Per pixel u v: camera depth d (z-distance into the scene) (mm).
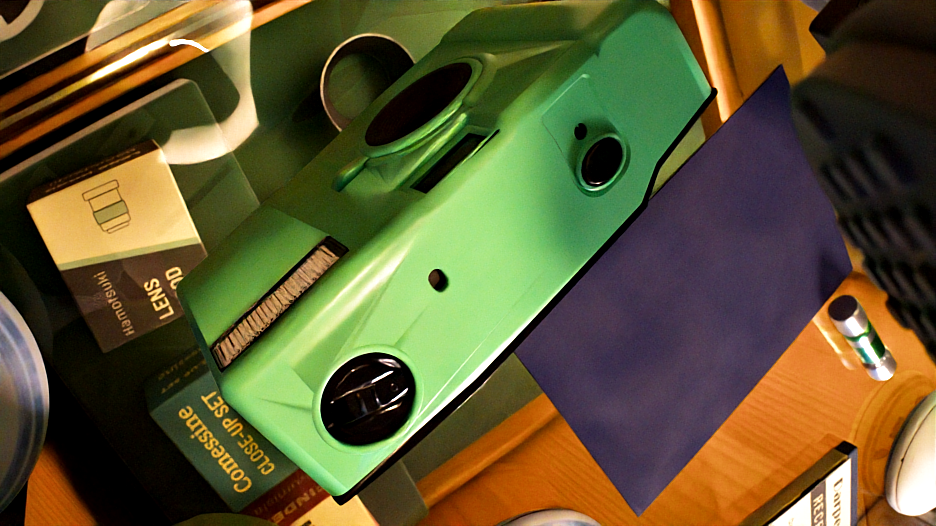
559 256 139
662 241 233
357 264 122
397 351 128
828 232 273
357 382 126
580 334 226
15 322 137
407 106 161
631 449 250
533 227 135
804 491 299
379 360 128
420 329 129
